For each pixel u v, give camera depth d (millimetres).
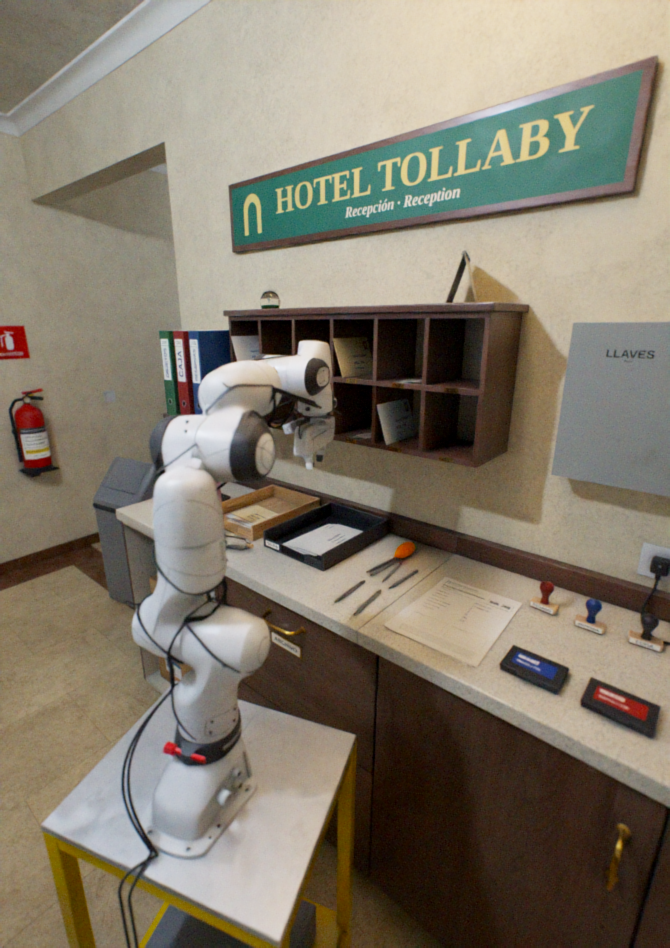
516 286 1190
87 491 3453
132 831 833
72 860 886
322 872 1420
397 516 1582
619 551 1176
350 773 1019
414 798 1121
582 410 1078
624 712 836
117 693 2116
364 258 1457
